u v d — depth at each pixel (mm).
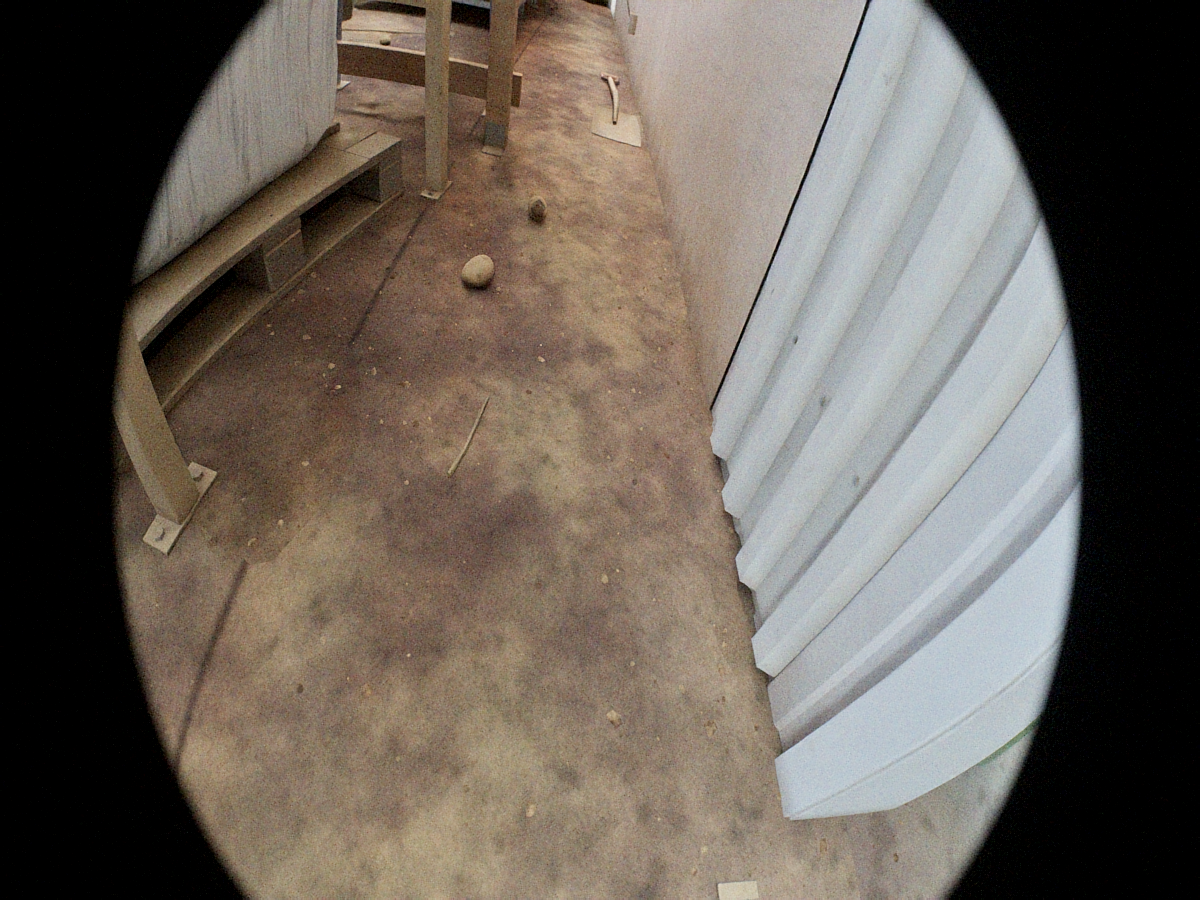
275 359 831
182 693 477
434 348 957
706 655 696
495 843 493
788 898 518
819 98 693
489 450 831
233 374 783
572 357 1052
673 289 1364
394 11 3194
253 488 665
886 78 503
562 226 1439
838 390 553
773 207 834
